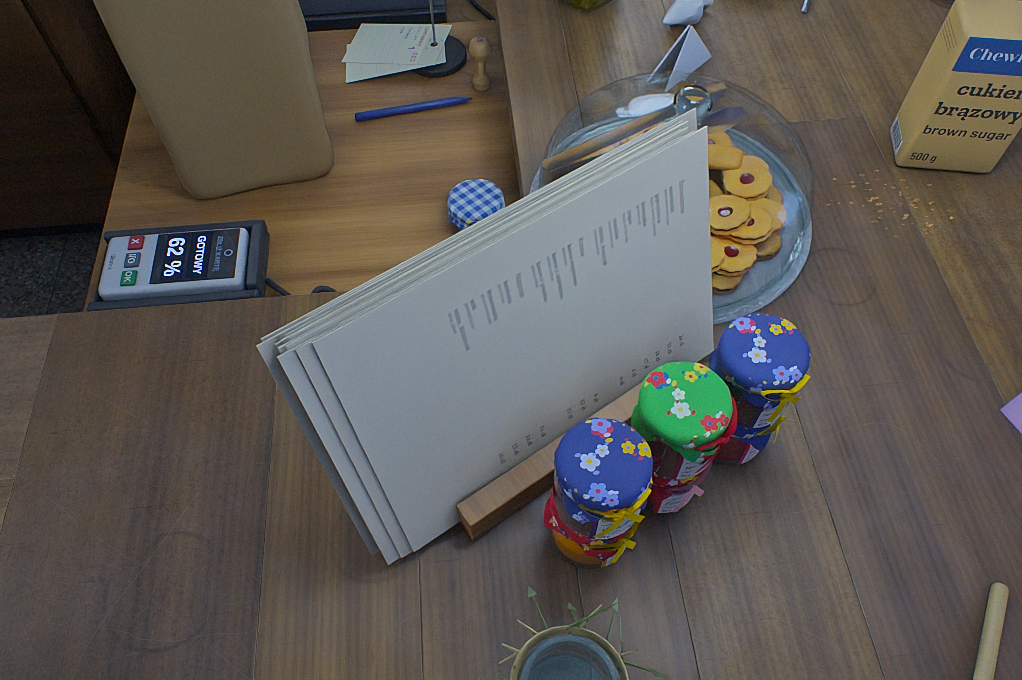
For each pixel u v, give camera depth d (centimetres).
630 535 51.9
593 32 88.5
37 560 56.2
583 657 52.6
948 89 68.7
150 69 71.6
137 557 56.3
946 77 67.9
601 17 89.9
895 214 73.7
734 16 90.0
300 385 43.5
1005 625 53.6
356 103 94.8
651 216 52.4
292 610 54.3
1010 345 65.8
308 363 42.9
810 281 69.5
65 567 55.9
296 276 80.7
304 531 57.3
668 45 87.2
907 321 67.2
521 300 49.4
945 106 70.2
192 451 60.8
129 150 90.6
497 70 98.0
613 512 47.0
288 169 85.3
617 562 56.0
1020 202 74.5
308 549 56.6
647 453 47.3
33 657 52.7
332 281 80.3
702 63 85.3
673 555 56.4
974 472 59.7
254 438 61.4
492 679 51.9
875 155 77.9
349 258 81.9
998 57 65.6
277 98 77.9
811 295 68.7
